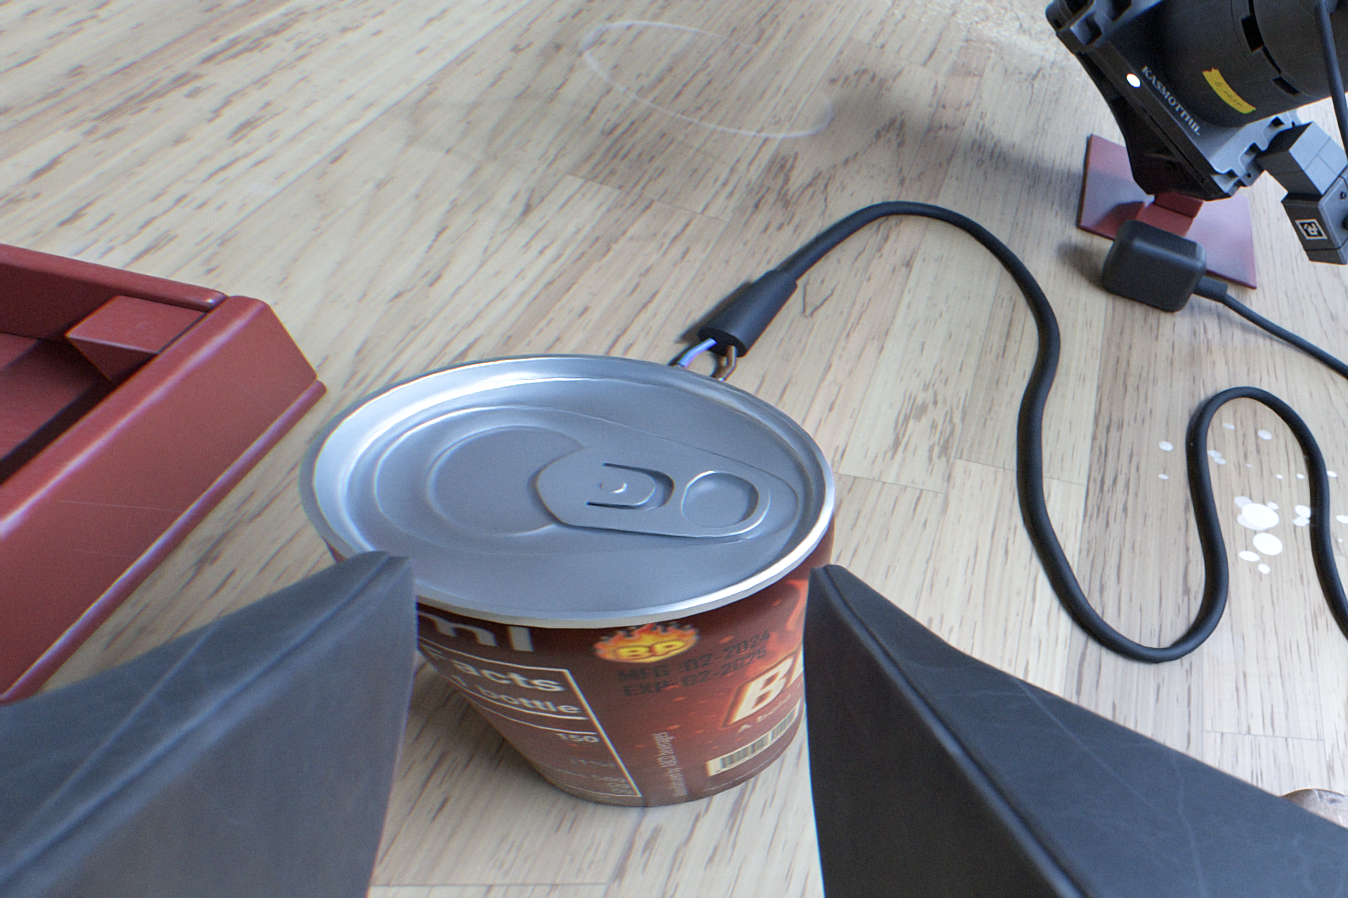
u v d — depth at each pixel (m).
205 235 0.208
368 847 0.060
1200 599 0.293
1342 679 0.302
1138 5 0.298
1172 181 0.401
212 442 0.171
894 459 0.266
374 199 0.234
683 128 0.307
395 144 0.247
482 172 0.256
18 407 0.167
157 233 0.203
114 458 0.151
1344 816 0.228
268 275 0.209
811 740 0.081
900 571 0.244
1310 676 0.296
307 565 0.179
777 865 0.188
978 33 0.451
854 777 0.069
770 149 0.322
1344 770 0.279
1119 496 0.303
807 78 0.358
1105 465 0.309
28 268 0.159
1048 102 0.444
